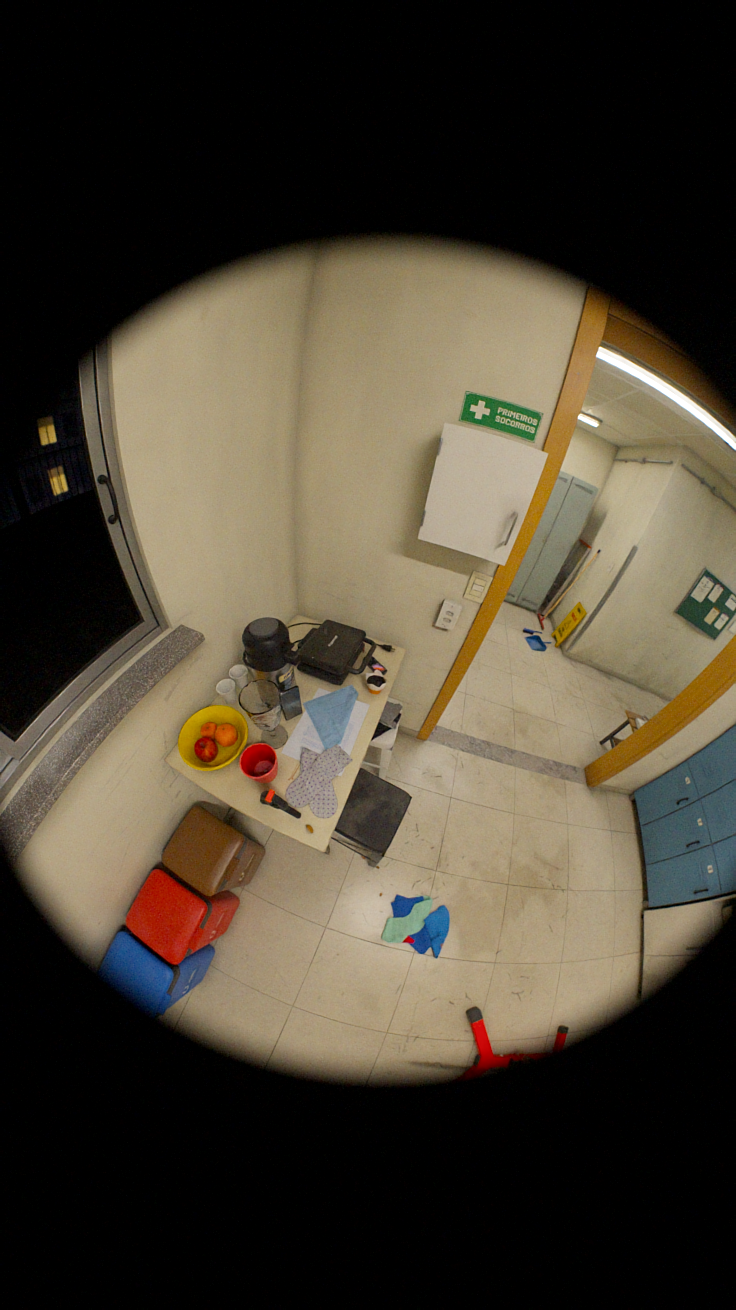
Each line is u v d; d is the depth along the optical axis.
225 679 0.829
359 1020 0.516
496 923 0.909
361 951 0.781
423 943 0.817
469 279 0.260
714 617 1.658
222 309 0.223
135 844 0.520
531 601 3.311
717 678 0.754
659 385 0.541
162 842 0.649
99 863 0.371
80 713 0.356
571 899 0.973
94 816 0.382
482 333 0.380
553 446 0.539
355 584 1.093
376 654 1.160
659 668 2.344
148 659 0.506
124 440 0.263
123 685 0.438
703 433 0.666
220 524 0.622
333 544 0.995
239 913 0.802
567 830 1.308
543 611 3.339
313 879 1.009
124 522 0.363
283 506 0.862
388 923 0.892
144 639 0.521
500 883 1.074
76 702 0.353
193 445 0.416
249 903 0.851
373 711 0.937
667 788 1.143
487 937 0.854
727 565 1.312
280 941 0.753
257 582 0.898
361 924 0.881
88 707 0.373
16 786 0.192
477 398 0.523
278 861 1.038
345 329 0.441
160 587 0.509
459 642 1.126
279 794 0.667
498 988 0.638
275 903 0.884
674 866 0.794
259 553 0.846
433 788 1.471
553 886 1.045
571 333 0.293
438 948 0.806
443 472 0.612
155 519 0.423
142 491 0.360
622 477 1.934
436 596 1.016
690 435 0.800
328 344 0.483
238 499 0.644
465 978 0.693
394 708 1.298
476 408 0.545
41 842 0.217
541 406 0.480
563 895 0.997
